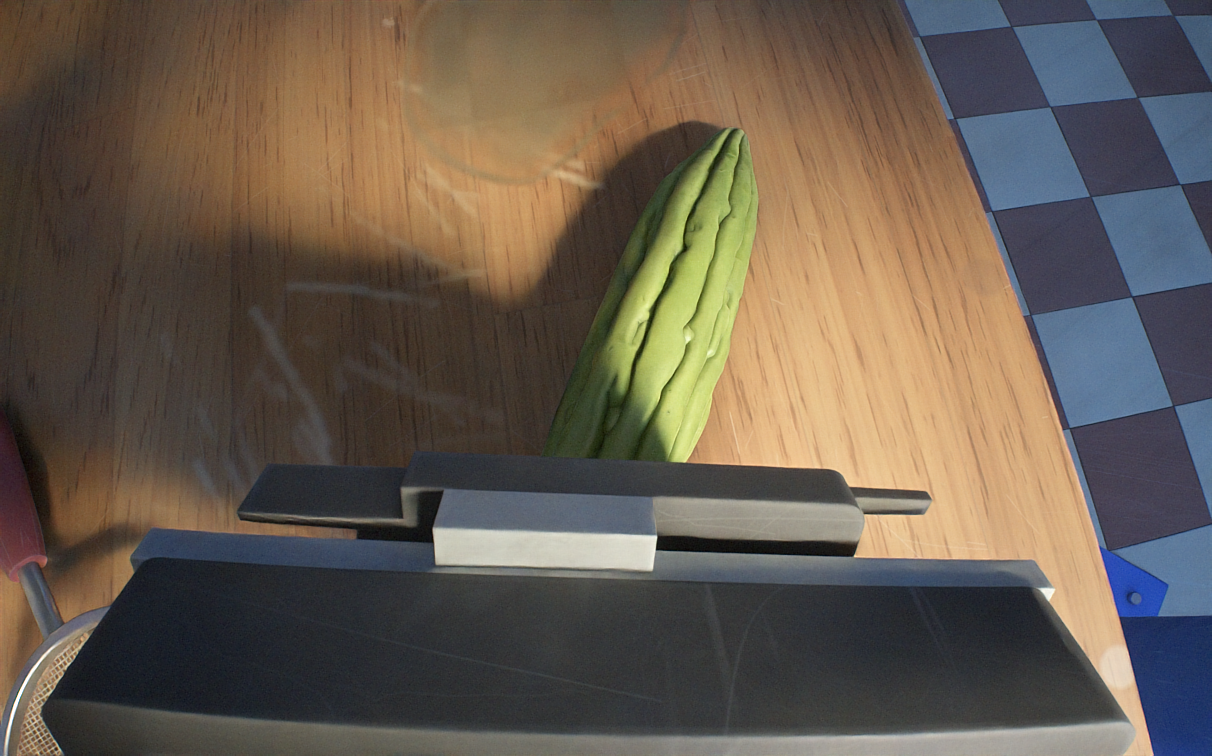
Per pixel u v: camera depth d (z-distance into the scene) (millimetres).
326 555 72
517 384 208
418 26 247
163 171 236
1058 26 1312
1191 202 1194
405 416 207
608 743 56
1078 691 62
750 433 200
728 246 182
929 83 230
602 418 165
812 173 222
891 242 214
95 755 57
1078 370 1119
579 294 215
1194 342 1121
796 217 218
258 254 224
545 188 225
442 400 207
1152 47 1293
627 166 226
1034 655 66
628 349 169
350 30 248
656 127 230
